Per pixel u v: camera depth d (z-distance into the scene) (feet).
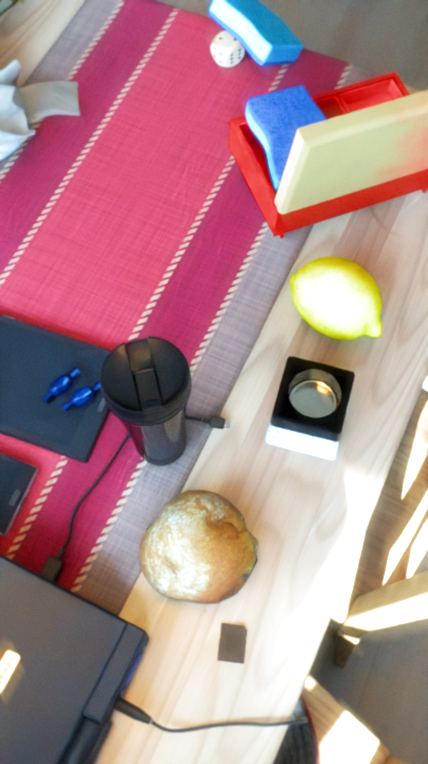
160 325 2.757
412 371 2.665
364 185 2.687
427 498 3.476
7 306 2.804
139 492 2.517
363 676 4.588
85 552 2.446
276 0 6.766
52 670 2.175
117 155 3.059
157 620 2.364
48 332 2.717
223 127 3.099
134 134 3.097
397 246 2.864
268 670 2.299
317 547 2.438
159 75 3.215
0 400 2.620
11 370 2.663
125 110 3.147
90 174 3.025
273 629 2.345
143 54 3.263
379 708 4.518
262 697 2.271
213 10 3.101
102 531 2.471
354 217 2.919
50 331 2.719
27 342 2.704
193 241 2.892
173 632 2.349
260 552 2.436
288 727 3.043
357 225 2.905
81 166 3.041
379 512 3.457
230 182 2.993
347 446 2.566
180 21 3.322
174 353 2.127
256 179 2.794
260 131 2.794
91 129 3.113
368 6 6.709
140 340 2.164
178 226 2.920
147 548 2.297
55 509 2.505
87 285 2.830
